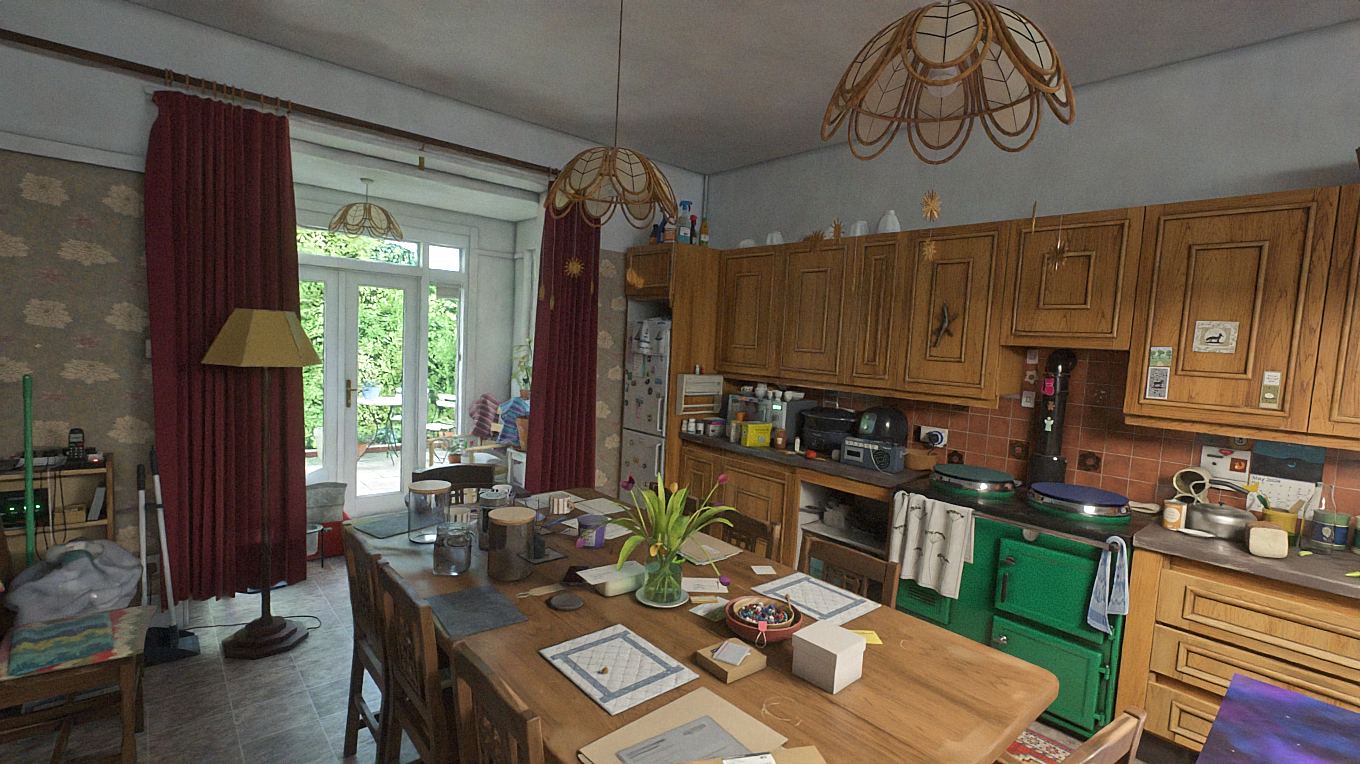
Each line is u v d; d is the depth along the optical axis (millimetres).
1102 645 2456
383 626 1908
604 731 1278
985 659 1666
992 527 2770
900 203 3794
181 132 2776
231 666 2747
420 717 1778
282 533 3266
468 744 1420
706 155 4531
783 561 3713
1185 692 2312
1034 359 3224
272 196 3029
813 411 3878
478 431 5214
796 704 1411
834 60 2924
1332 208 2179
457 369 5332
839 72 3048
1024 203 3261
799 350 3952
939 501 2874
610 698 1387
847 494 4002
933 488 3055
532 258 5409
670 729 1286
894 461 3282
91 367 2763
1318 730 1444
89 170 2699
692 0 2473
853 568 2136
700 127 3942
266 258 3096
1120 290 2650
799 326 3960
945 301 3227
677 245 4215
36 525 2507
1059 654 2544
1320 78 2437
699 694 1418
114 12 2704
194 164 2817
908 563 2957
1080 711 2490
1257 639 2126
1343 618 1975
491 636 1649
